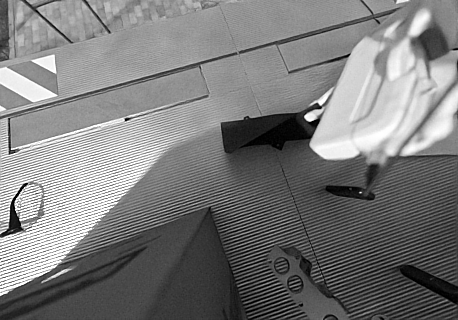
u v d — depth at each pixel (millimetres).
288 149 336
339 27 400
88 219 312
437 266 288
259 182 322
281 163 330
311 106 213
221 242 301
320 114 186
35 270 295
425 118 80
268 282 286
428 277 251
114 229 308
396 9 405
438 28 108
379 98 114
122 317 63
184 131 347
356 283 284
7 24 1497
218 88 367
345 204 312
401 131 99
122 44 396
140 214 313
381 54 137
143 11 1507
